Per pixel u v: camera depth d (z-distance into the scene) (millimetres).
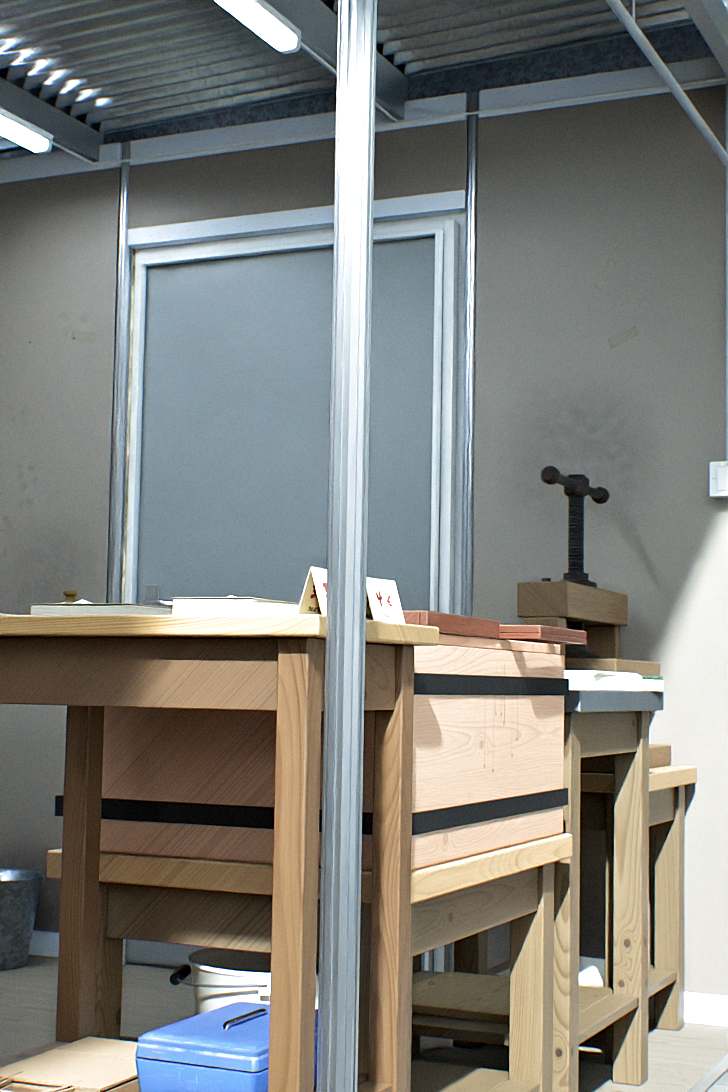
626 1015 3323
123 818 2360
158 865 2321
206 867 2288
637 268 4164
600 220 4217
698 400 4069
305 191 4588
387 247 4463
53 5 4043
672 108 4163
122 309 4810
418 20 4138
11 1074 2017
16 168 5016
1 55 4375
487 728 2481
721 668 3987
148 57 4371
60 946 2277
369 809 2204
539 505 4218
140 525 4716
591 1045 3670
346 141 1799
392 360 4427
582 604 3695
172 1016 3905
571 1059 2881
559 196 4270
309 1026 1835
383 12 4093
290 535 4510
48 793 4770
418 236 4409
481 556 4273
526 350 4271
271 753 2273
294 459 4526
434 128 4438
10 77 4473
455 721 2360
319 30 3995
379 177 4495
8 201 5020
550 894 2791
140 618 1918
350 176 1790
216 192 4710
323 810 1747
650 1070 3439
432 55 4365
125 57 4394
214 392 4652
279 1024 1825
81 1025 2258
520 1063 2749
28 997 4107
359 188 1796
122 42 4242
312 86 4591
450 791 2336
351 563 1759
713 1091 3268
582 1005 3202
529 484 4235
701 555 4032
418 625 2089
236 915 2301
